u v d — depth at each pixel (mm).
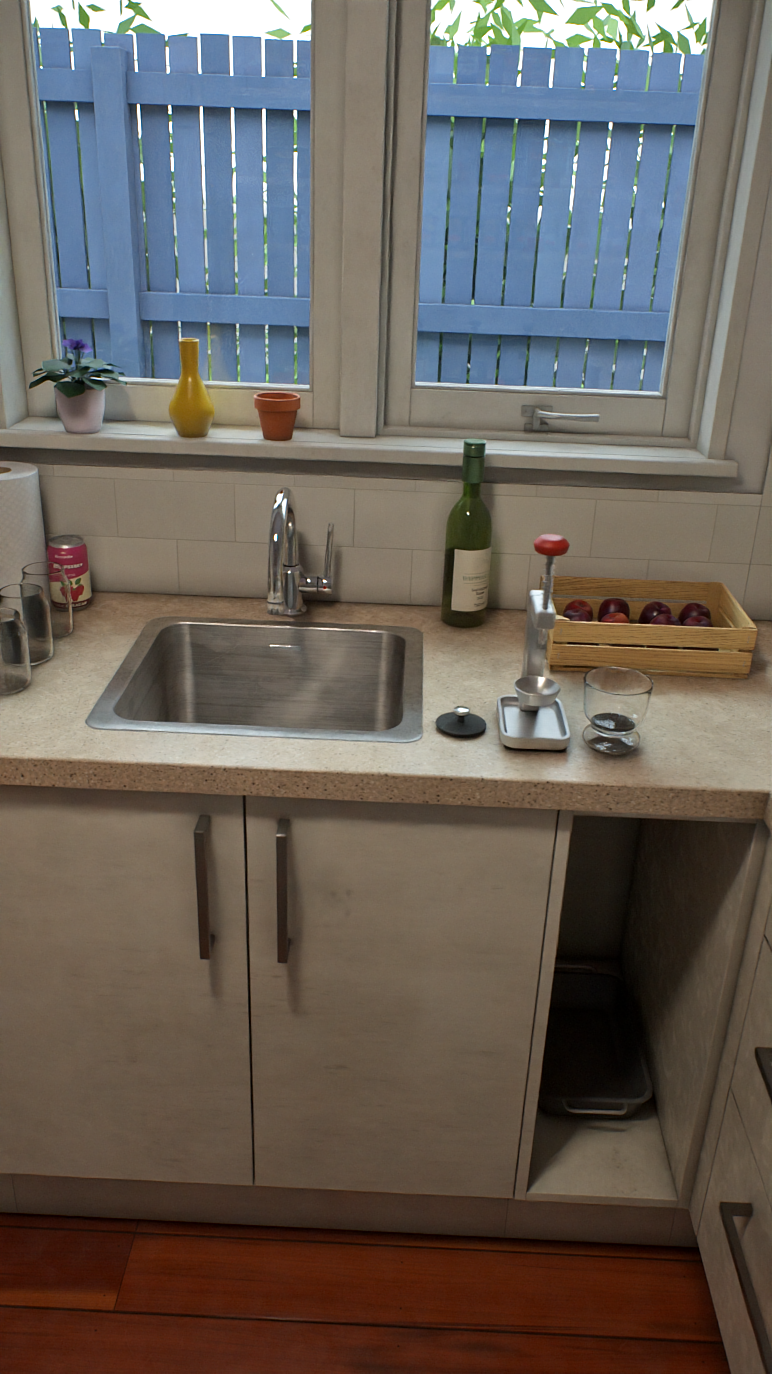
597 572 1830
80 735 1390
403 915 1438
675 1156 1673
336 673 1775
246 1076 1566
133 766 1334
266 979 1490
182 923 1454
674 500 1775
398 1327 1620
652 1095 1834
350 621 1786
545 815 1367
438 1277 1697
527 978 1476
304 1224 1763
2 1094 1595
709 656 1612
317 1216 1755
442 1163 1627
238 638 1757
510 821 1372
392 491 1782
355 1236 1758
